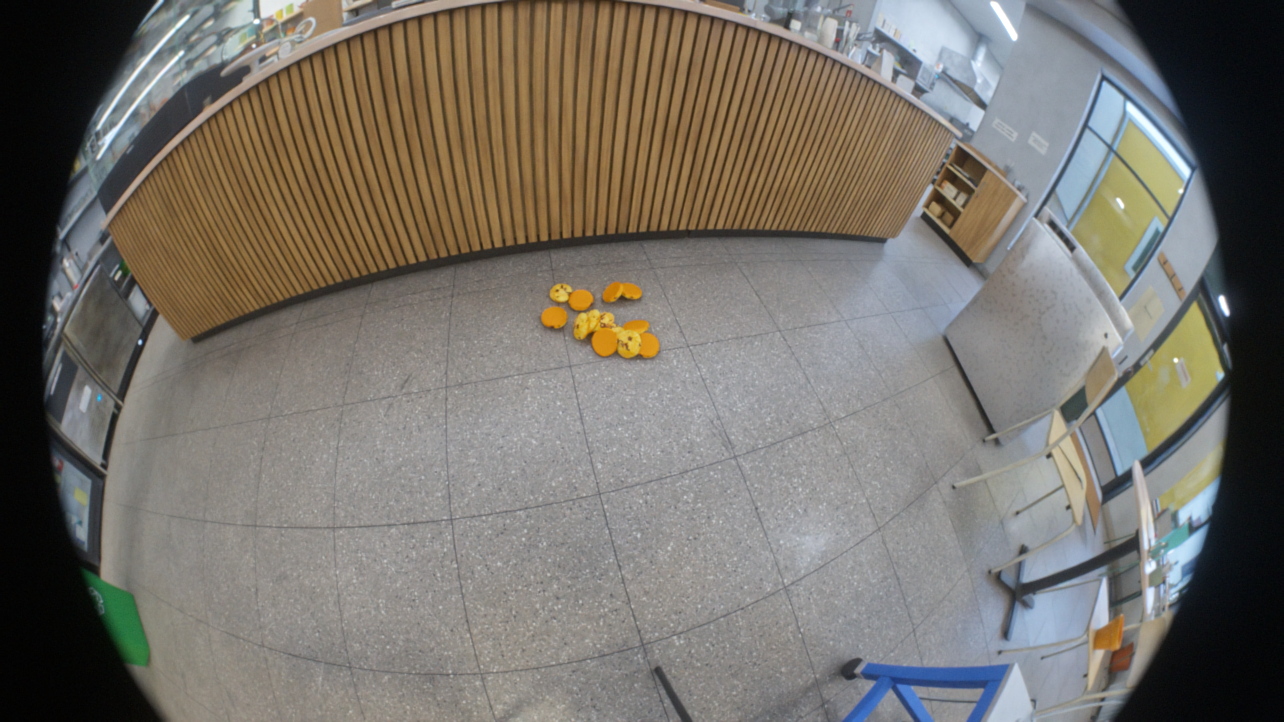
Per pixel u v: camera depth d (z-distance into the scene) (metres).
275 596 0.444
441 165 0.887
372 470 0.761
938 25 1.973
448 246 1.141
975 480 0.823
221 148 0.378
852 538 0.815
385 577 0.608
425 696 0.449
